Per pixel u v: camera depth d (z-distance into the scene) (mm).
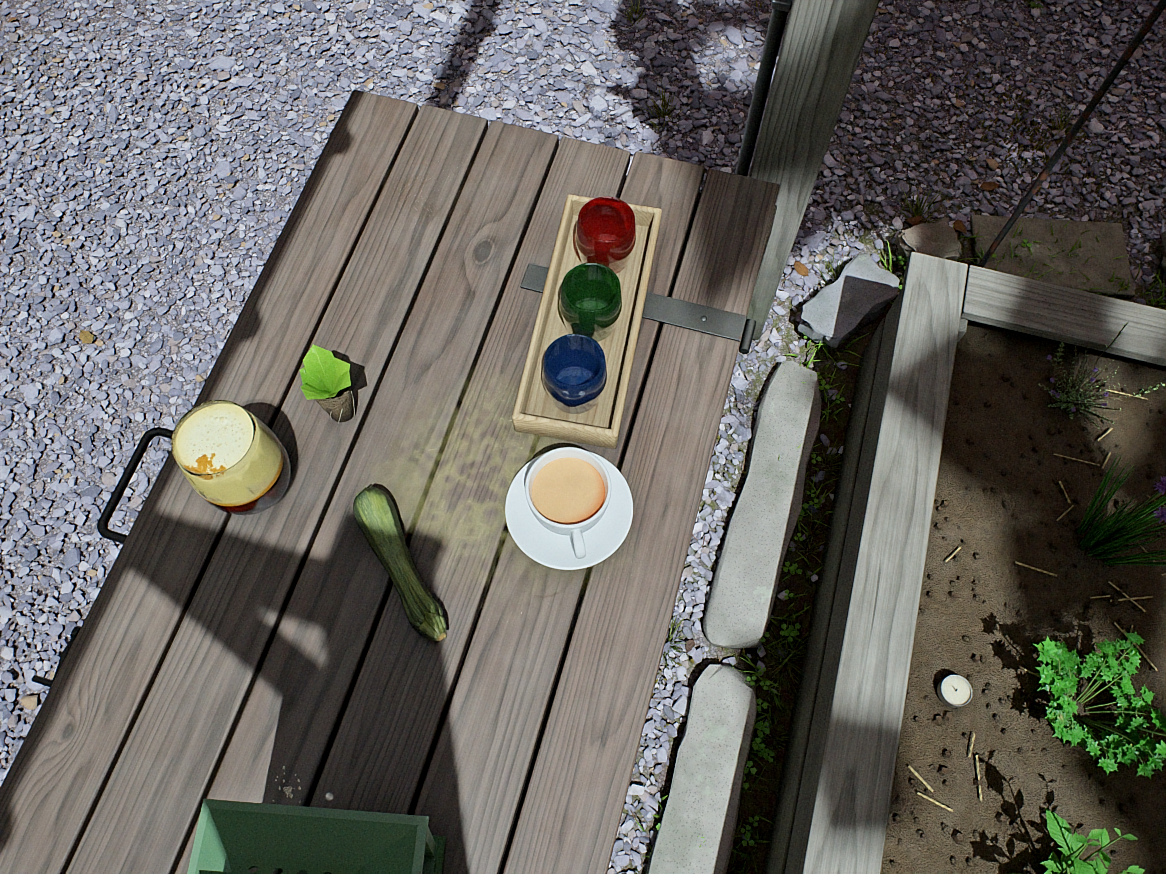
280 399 988
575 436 949
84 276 1719
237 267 1725
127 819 820
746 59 1910
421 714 855
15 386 1617
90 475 1556
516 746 843
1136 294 1682
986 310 1316
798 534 1471
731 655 1428
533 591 901
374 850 609
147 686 869
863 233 1746
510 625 888
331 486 947
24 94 1882
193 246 1734
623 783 830
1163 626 1186
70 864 806
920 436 1238
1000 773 1118
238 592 902
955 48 1927
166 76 1894
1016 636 1185
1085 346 1309
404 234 1070
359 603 897
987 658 1174
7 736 1390
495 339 1014
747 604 1422
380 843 615
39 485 1543
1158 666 1169
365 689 864
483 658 875
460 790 828
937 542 1234
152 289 1690
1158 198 1765
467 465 954
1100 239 1707
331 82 1902
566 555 903
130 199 1780
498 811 821
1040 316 1312
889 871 1076
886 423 1246
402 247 1063
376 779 832
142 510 936
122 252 1738
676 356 1004
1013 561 1223
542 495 875
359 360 1004
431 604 864
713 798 1312
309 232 1072
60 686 867
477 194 1093
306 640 883
